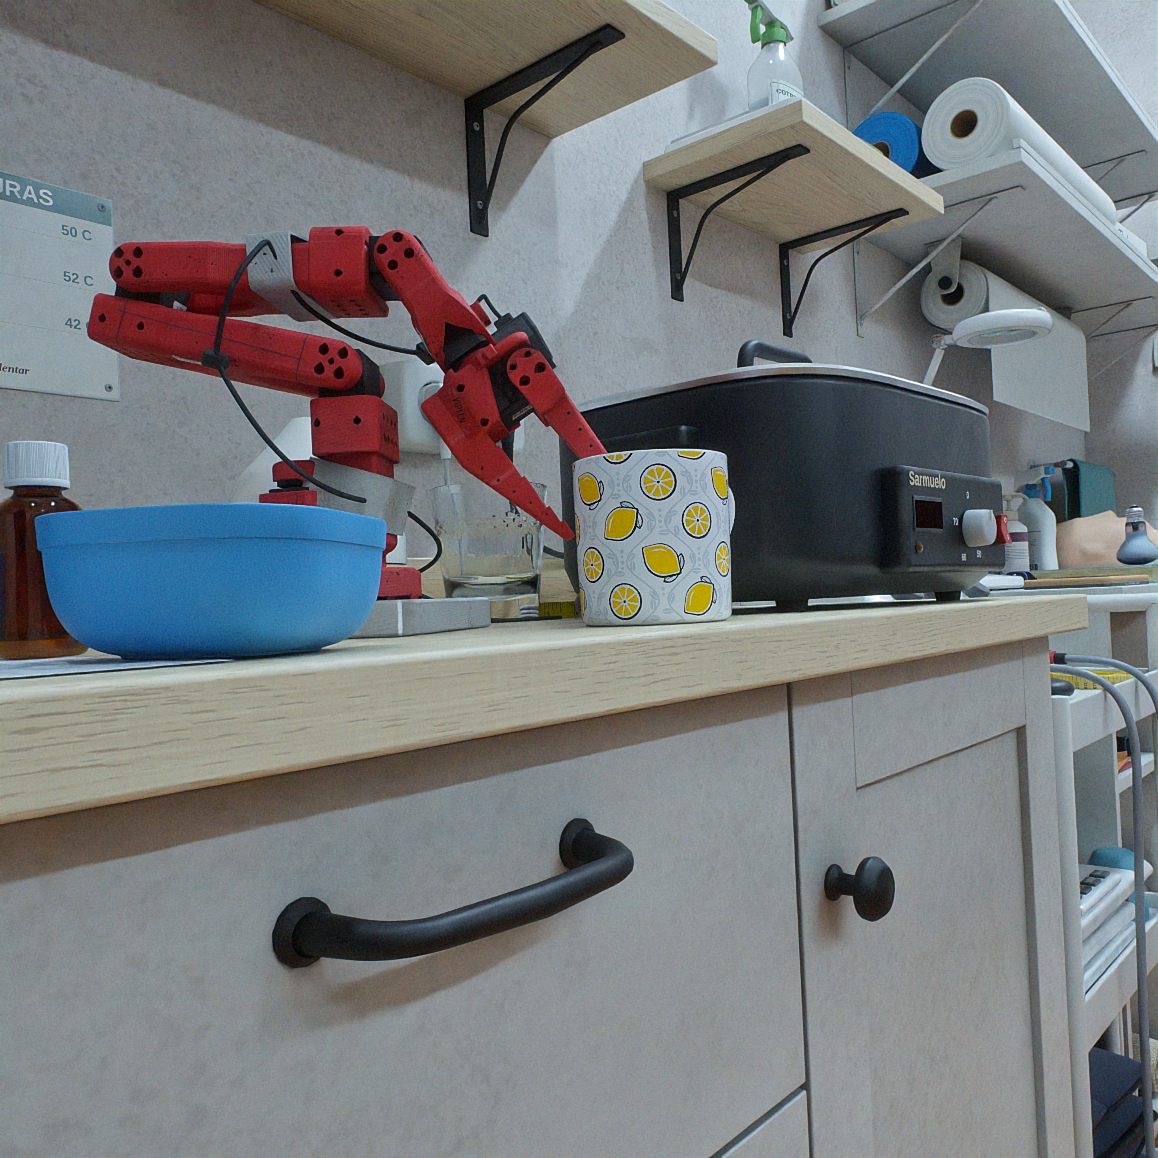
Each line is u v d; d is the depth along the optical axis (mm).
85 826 266
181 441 786
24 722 228
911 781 674
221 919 293
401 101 967
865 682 611
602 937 419
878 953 626
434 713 317
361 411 507
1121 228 1963
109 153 753
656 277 1266
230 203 826
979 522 703
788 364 634
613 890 426
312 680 285
